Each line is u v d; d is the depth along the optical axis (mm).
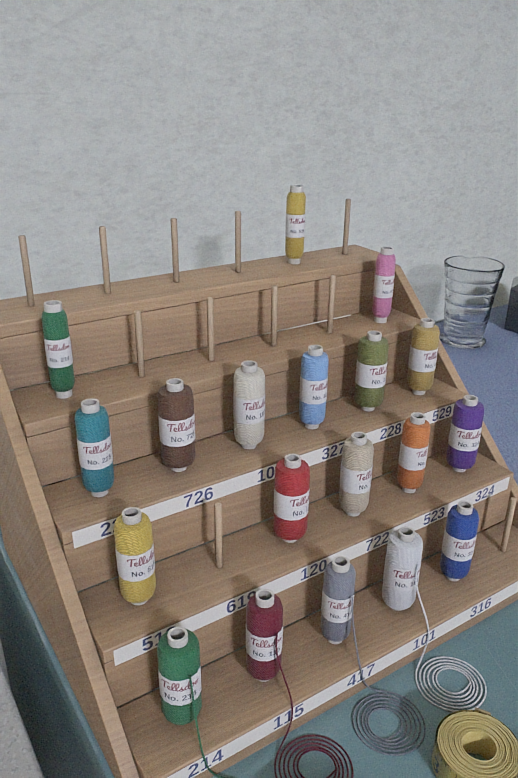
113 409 382
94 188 587
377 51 693
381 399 456
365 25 674
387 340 445
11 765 365
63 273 600
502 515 483
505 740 332
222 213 665
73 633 331
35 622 419
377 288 491
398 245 811
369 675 374
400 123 744
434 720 360
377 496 441
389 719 360
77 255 601
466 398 452
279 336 476
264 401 404
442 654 400
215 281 455
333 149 708
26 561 407
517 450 575
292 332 483
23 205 560
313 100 673
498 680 384
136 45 562
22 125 537
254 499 405
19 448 357
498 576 433
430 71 740
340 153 715
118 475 387
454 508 412
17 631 544
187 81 597
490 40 770
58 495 368
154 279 457
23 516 378
